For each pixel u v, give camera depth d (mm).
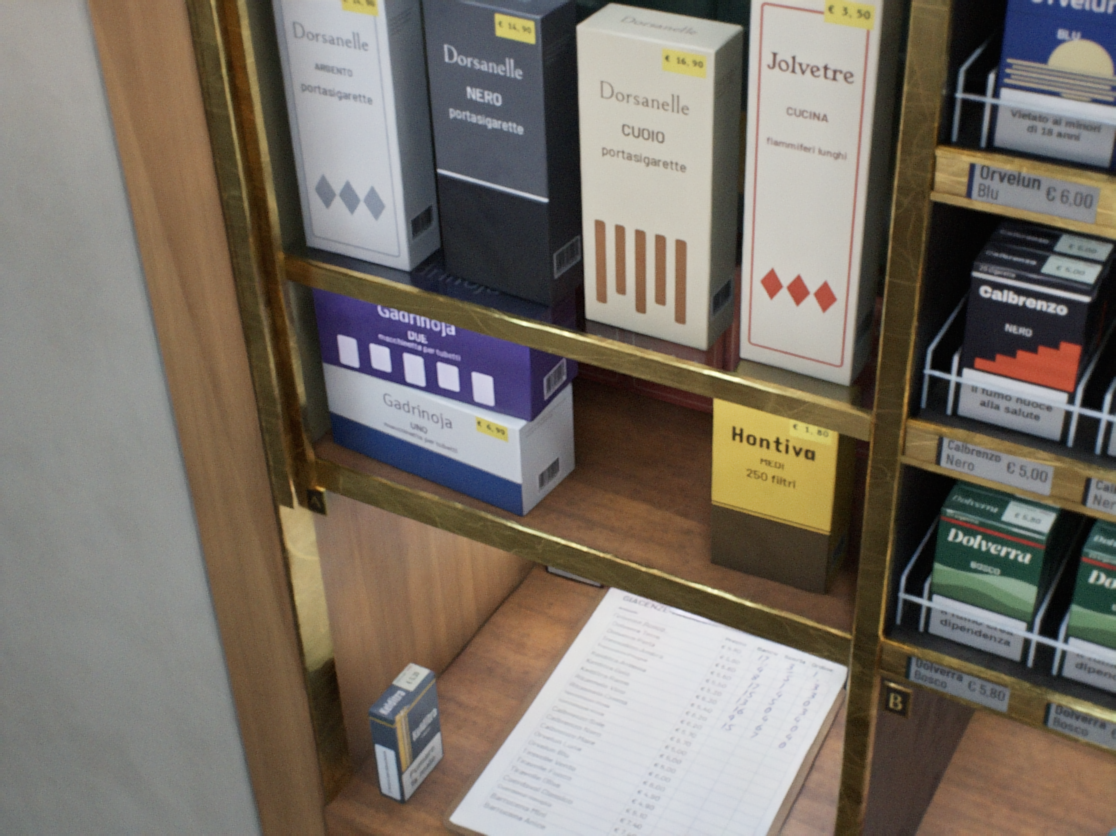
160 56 859
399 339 955
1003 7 746
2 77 963
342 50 867
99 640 1258
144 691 1265
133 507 1136
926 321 774
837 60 727
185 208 912
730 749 1209
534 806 1170
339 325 973
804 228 783
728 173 810
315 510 1048
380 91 869
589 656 1297
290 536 1043
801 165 765
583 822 1156
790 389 812
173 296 959
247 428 990
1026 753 1203
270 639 1100
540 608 1352
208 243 918
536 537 959
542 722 1238
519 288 898
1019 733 1219
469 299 928
